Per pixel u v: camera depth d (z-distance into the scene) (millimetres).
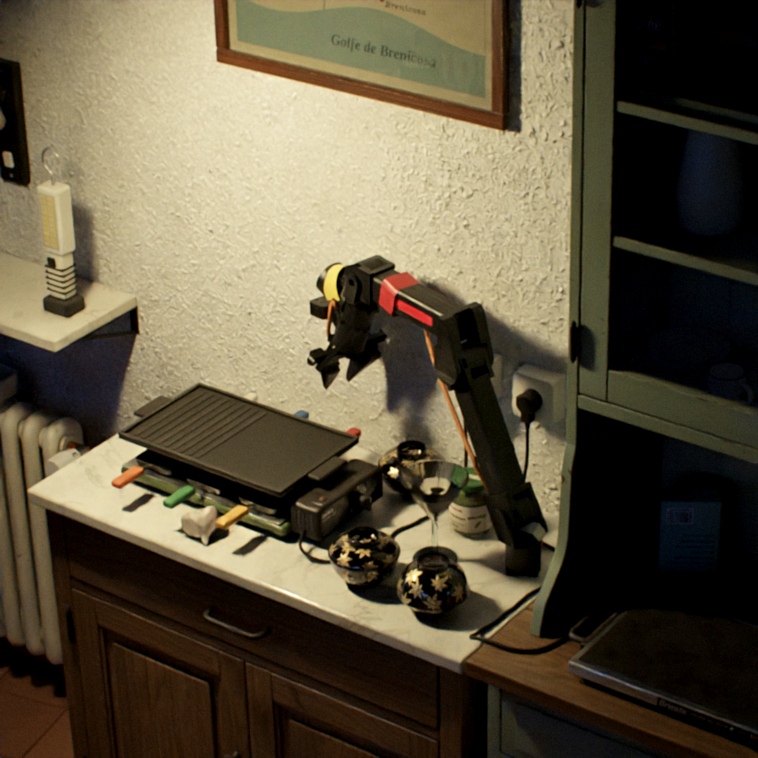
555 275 3768
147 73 4149
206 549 3883
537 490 3984
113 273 4423
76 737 4337
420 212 3890
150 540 3918
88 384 4603
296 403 4261
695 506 3624
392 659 3704
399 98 3787
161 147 4204
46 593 4763
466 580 3682
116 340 4497
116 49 4172
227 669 3973
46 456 4568
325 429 4038
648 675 3398
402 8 3722
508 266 3821
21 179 4443
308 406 4244
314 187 4014
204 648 3988
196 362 4382
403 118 3828
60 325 4294
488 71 3669
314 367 4194
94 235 4413
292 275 4133
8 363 4734
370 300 3847
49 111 4349
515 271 3816
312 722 3908
